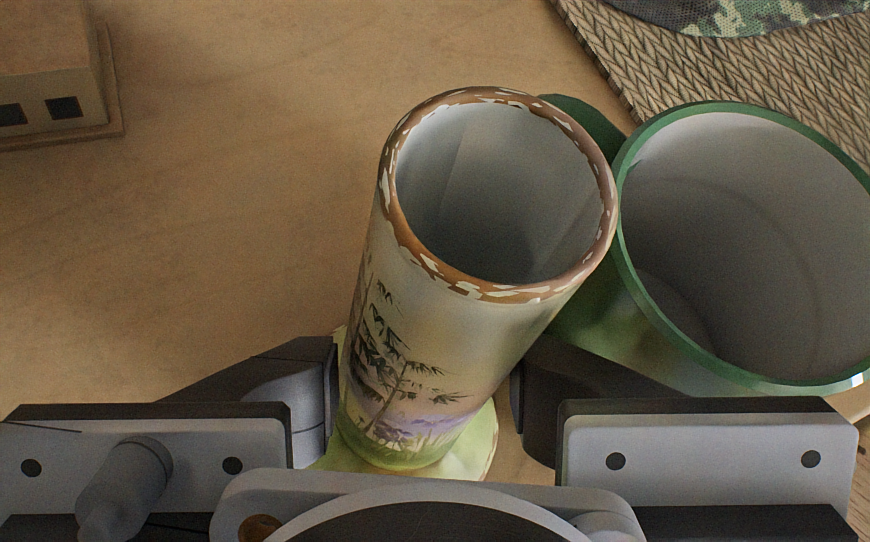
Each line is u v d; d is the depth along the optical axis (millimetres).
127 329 251
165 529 113
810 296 229
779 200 229
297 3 320
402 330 142
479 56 325
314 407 169
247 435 114
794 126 209
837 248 217
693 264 270
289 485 98
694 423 116
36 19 252
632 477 118
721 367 174
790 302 237
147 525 114
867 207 205
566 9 338
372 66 313
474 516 86
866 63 357
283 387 162
